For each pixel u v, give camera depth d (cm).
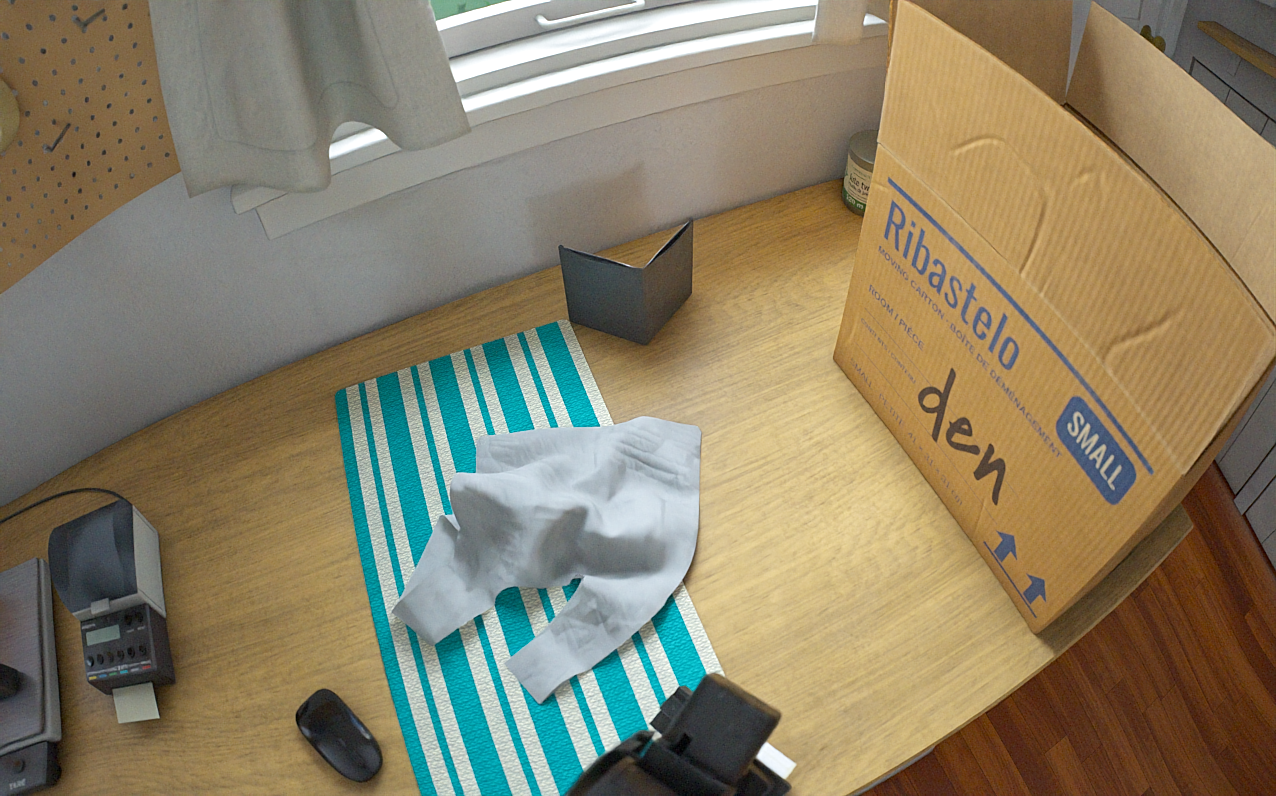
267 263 81.6
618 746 41.2
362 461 82.6
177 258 74.2
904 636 68.5
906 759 60.7
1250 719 111.7
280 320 88.5
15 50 42.0
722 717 43.1
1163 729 116.7
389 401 87.7
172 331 80.7
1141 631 134.2
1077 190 44.9
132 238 68.5
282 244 80.9
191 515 78.2
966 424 68.6
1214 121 51.4
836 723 63.7
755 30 85.9
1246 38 101.4
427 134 64.4
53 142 50.3
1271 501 133.8
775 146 103.6
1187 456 41.7
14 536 73.8
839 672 66.8
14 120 44.0
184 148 59.7
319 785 59.6
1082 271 47.6
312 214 78.8
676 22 83.2
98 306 71.2
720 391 87.4
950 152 56.6
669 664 67.9
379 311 95.2
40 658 58.7
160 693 63.4
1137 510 48.6
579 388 88.0
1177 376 41.0
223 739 61.2
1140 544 71.7
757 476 80.4
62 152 52.0
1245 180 50.1
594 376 89.3
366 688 66.5
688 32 83.8
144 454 83.7
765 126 100.0
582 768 61.8
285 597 72.3
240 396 89.2
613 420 85.4
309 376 90.8
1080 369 51.3
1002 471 65.3
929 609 70.0
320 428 85.8
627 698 66.0
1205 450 40.1
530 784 60.8
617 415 85.8
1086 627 66.6
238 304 83.5
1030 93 45.1
